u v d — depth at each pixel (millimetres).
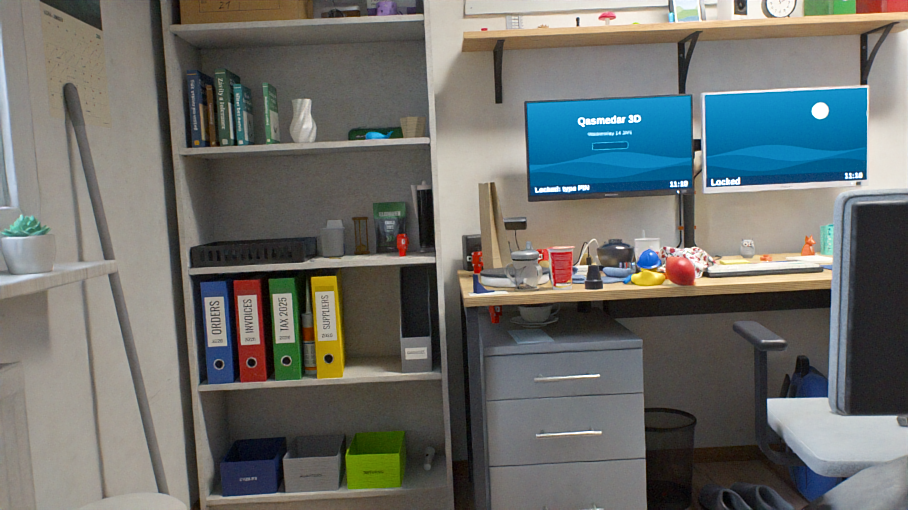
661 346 2612
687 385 2626
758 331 1628
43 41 1580
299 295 2358
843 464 1434
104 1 1888
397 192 2524
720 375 2625
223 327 2270
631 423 1954
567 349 1933
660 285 1921
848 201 1337
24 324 1457
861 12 2461
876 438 1512
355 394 2581
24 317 1459
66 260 1633
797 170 2414
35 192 1486
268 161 2506
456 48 2508
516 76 2520
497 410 1944
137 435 1959
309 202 2521
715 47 2526
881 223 1308
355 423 2590
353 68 2485
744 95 2390
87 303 1720
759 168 2411
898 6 2321
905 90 2552
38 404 1493
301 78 2485
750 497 2237
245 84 2482
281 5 2197
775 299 2475
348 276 2545
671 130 2395
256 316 2268
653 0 2495
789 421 1661
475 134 2534
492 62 2515
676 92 2536
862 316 1341
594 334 2027
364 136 2430
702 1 2435
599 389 1944
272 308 2268
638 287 1904
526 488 1963
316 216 2525
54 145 1606
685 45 2523
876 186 2578
